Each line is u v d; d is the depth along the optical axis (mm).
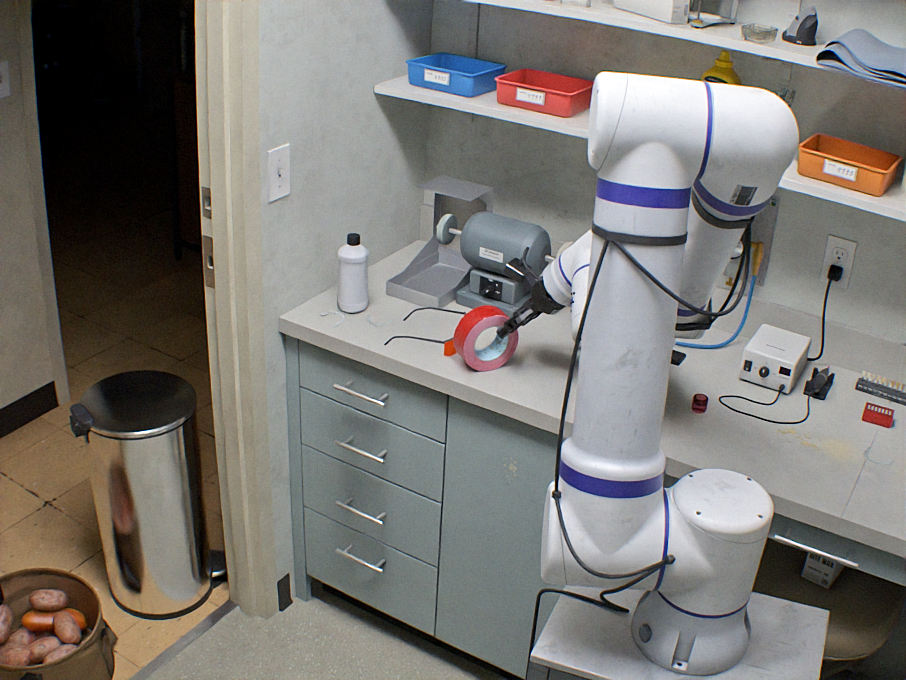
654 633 1556
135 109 6922
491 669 2534
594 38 2303
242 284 2205
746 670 1548
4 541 2829
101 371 3740
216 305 2253
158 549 2511
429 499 2318
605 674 1537
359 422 2344
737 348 2313
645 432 1429
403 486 2347
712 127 1295
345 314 2356
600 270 1386
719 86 1322
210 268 2242
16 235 3142
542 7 2074
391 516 2407
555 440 2062
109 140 6268
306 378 2385
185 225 4584
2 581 2427
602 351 1404
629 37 2256
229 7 1936
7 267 3146
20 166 3073
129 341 3958
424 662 2555
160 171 5759
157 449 2384
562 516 1456
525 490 2154
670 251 1357
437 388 2150
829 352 2259
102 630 2328
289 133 2171
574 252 1946
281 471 2519
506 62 2450
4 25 2842
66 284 4385
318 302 2403
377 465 2366
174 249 4775
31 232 3195
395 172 2579
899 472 1885
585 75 2352
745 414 2053
